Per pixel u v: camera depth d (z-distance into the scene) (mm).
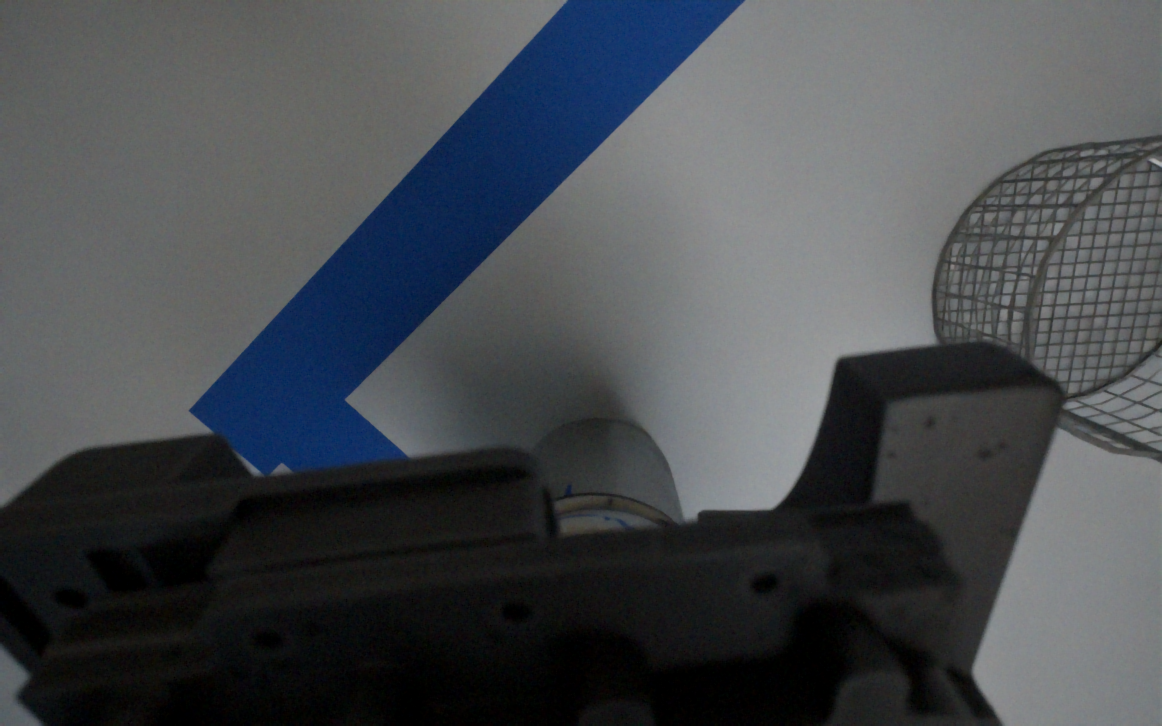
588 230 207
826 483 76
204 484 58
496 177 202
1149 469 230
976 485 66
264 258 212
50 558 56
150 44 193
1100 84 192
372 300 215
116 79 196
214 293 215
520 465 56
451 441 231
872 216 204
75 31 192
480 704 51
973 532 69
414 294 214
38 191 206
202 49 193
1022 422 61
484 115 197
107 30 192
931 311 213
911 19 187
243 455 233
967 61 190
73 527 54
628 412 226
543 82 194
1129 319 213
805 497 84
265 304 216
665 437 229
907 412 60
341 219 207
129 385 226
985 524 69
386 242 209
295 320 218
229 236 210
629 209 205
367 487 56
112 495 58
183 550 59
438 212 206
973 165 199
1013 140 197
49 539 55
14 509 58
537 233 208
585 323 217
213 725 51
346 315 217
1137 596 246
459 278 212
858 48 190
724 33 189
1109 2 185
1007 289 211
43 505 58
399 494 55
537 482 55
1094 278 209
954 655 81
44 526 55
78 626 53
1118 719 264
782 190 202
